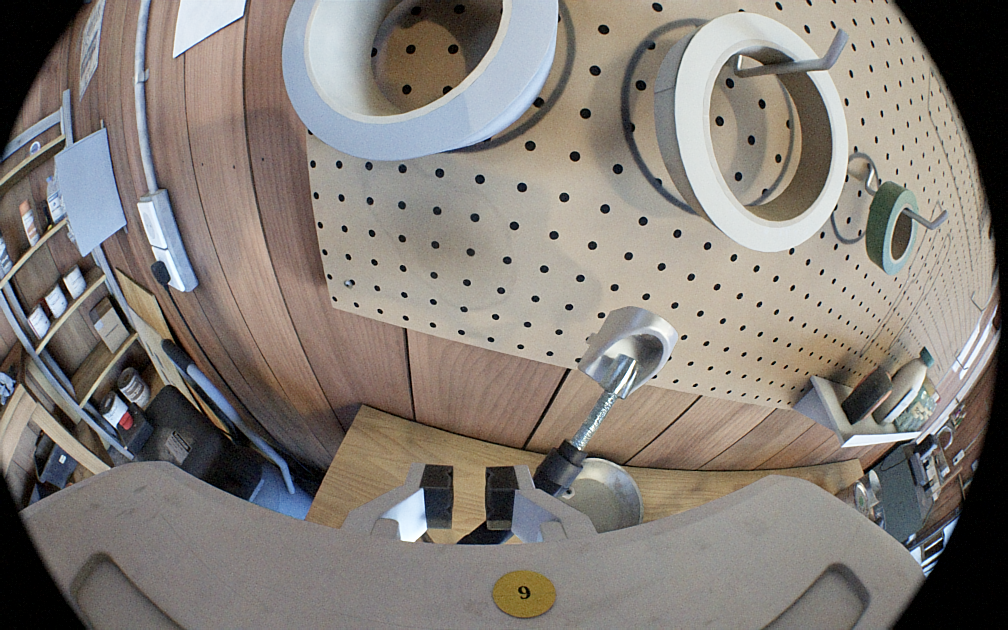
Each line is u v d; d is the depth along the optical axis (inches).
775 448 12.79
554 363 9.59
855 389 5.20
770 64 2.04
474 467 14.93
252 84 5.73
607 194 5.89
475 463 15.13
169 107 5.80
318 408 19.90
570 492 14.04
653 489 14.40
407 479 3.11
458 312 9.01
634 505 12.74
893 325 4.14
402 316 9.64
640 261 6.70
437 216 7.11
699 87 2.50
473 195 6.59
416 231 7.49
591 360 5.32
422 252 7.88
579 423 13.46
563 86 4.61
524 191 6.29
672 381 9.07
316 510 11.18
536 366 11.40
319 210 7.57
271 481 20.27
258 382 20.96
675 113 2.85
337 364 14.68
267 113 6.50
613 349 5.57
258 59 5.12
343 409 18.49
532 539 2.70
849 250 4.12
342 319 12.10
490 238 7.23
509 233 7.04
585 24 3.61
